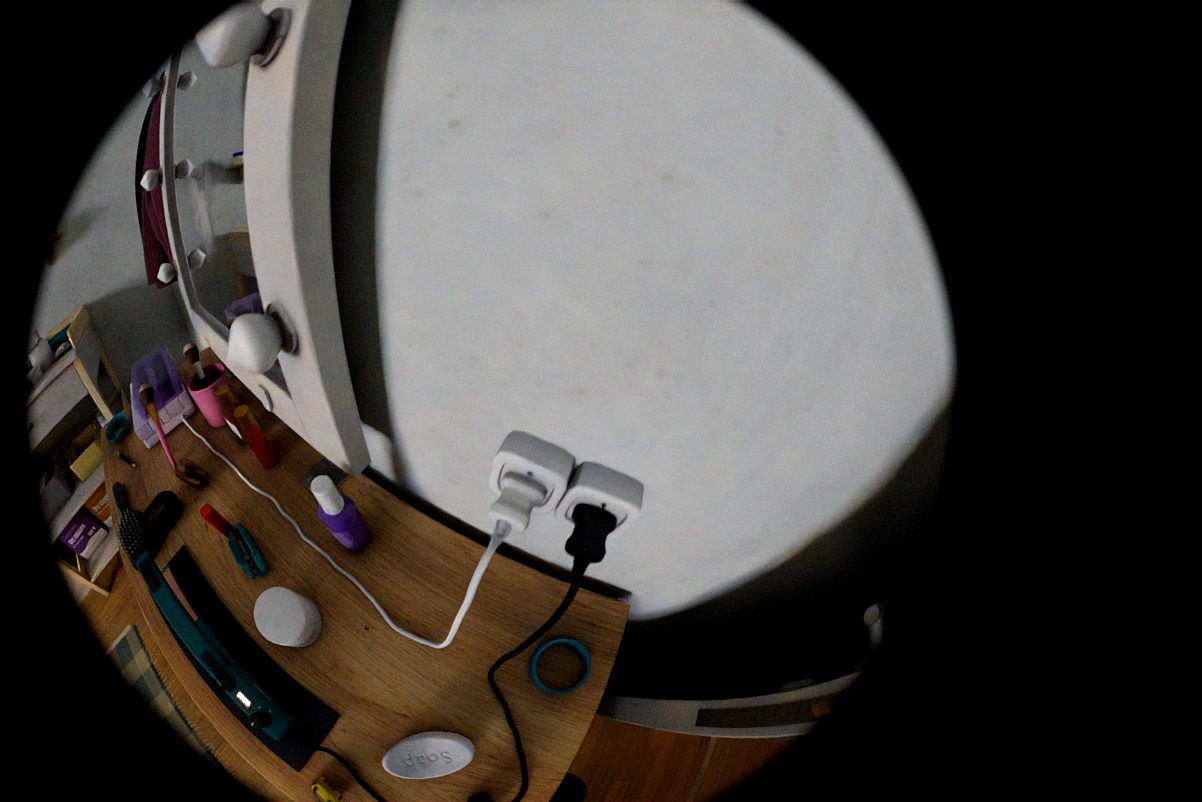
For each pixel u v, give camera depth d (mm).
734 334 117
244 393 474
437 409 261
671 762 291
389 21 73
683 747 332
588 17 52
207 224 189
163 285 533
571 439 210
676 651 424
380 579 289
